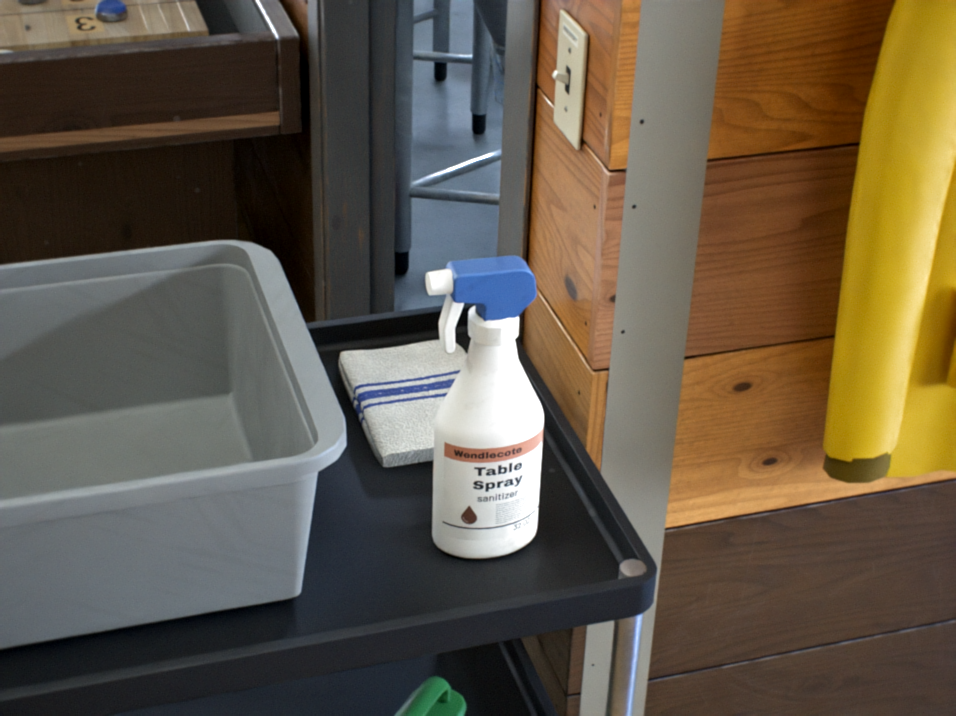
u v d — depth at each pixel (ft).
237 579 4.592
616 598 4.698
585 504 5.152
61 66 8.918
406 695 6.136
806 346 5.667
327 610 4.700
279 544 4.552
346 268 9.689
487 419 4.653
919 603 6.536
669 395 5.595
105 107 9.111
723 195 5.232
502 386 4.641
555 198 5.587
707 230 5.285
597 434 5.595
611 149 5.023
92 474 5.197
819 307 5.589
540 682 6.082
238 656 4.397
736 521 6.001
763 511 6.037
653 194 5.151
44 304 5.257
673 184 5.154
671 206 5.195
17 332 5.268
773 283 5.477
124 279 5.304
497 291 4.495
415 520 5.062
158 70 9.090
